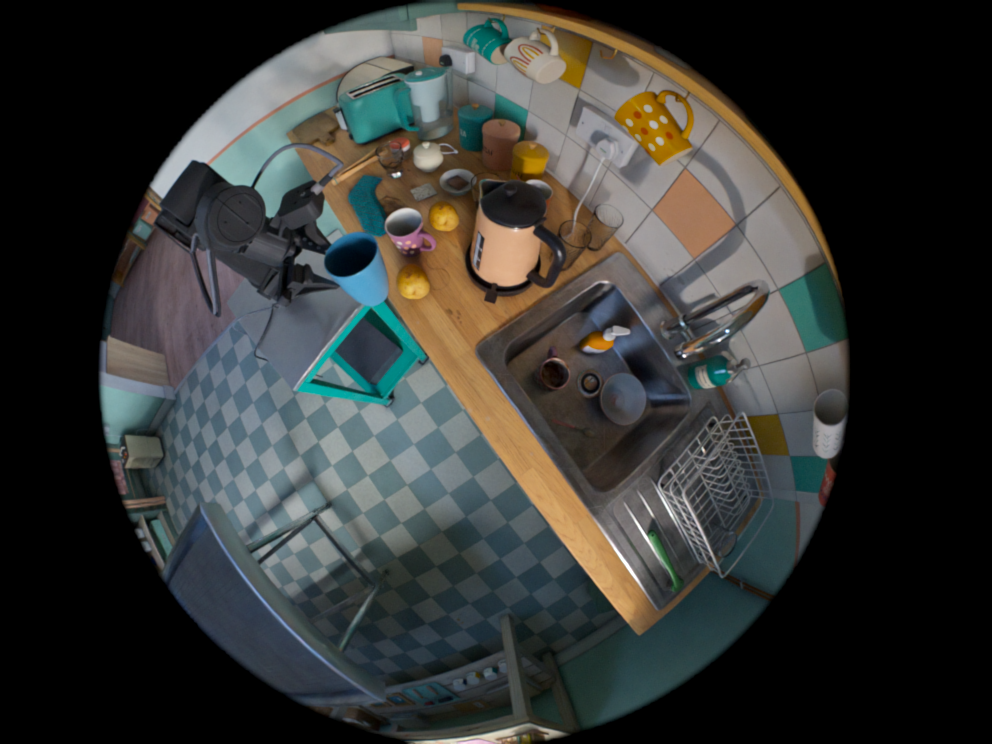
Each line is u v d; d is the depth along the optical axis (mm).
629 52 136
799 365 316
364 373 1187
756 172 211
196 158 504
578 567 1326
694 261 480
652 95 191
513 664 840
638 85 274
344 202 674
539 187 605
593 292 679
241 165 743
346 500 1392
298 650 513
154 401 1248
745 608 553
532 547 1353
